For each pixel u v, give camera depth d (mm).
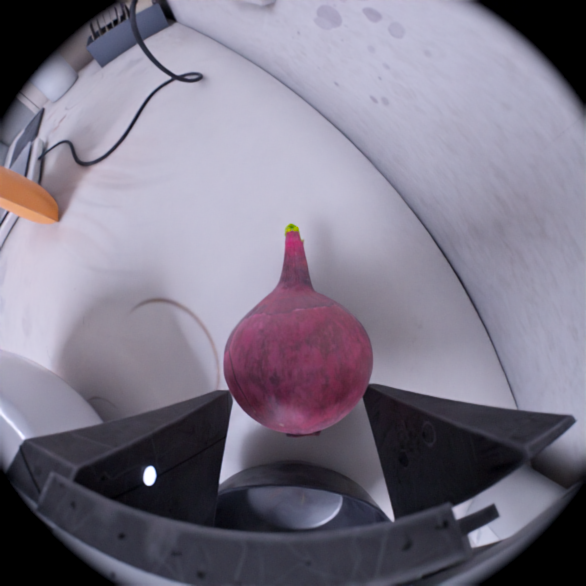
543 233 69
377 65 90
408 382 143
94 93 210
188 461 55
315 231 158
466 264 137
